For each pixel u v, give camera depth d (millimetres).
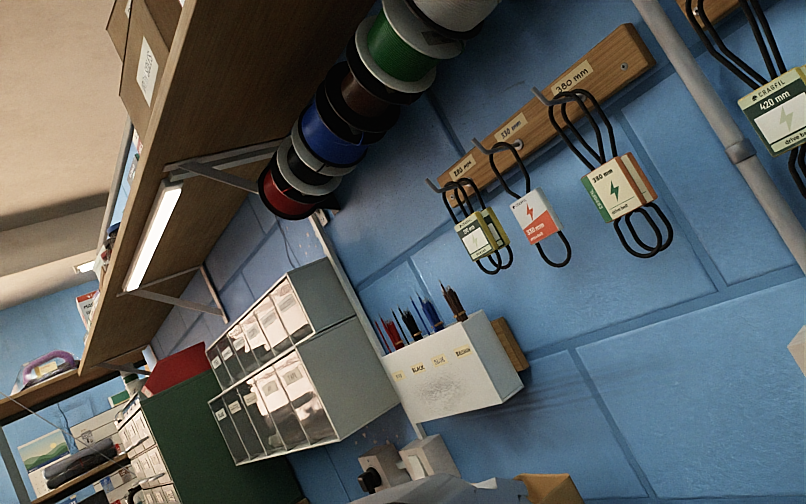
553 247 649
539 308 691
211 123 828
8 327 4729
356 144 689
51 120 2737
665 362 586
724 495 579
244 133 912
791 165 400
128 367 2156
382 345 980
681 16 480
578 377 678
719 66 470
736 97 467
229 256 1374
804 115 384
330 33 758
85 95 2688
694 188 513
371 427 1095
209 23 618
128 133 1639
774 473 534
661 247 511
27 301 4864
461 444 890
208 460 1383
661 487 633
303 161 740
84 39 2349
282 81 815
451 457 919
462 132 701
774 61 440
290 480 1458
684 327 559
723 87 472
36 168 3055
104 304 1424
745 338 518
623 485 675
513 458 808
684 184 518
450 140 719
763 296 496
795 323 483
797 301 477
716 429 564
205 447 1390
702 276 531
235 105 813
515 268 701
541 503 604
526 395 752
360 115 669
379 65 596
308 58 791
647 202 506
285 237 1126
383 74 596
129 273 1253
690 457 595
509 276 712
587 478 714
